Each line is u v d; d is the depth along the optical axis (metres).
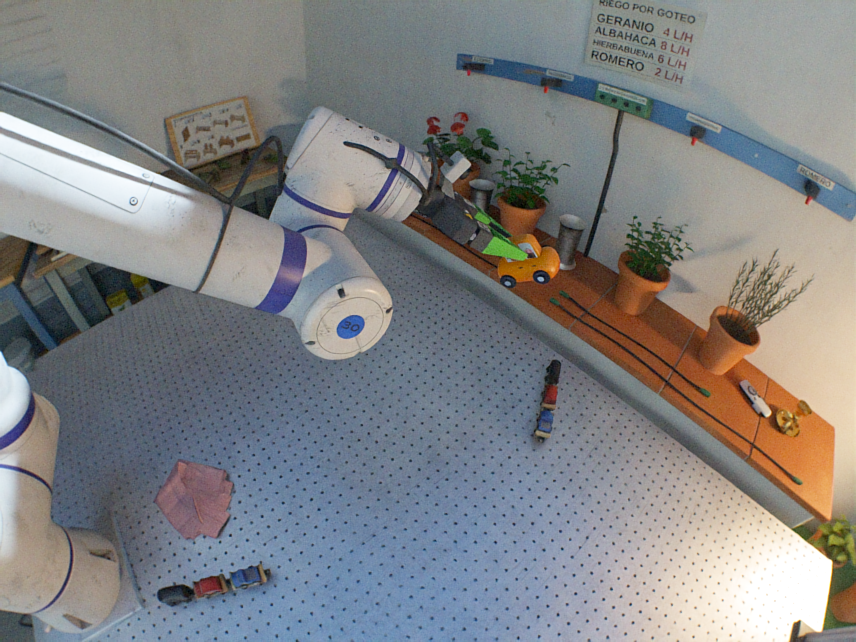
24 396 0.356
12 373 0.358
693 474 0.651
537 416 0.780
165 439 0.669
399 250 1.229
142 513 0.537
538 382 0.853
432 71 1.249
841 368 0.581
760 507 0.565
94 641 0.337
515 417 0.778
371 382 0.834
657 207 0.882
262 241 0.302
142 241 0.225
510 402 0.807
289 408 0.768
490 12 0.939
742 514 0.561
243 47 1.568
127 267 0.235
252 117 1.785
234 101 1.703
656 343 0.856
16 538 0.263
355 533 0.591
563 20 0.796
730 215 0.722
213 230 0.266
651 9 0.608
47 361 0.775
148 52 1.240
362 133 0.408
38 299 1.406
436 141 1.426
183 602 0.424
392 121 1.564
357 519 0.601
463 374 0.862
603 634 0.434
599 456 0.702
